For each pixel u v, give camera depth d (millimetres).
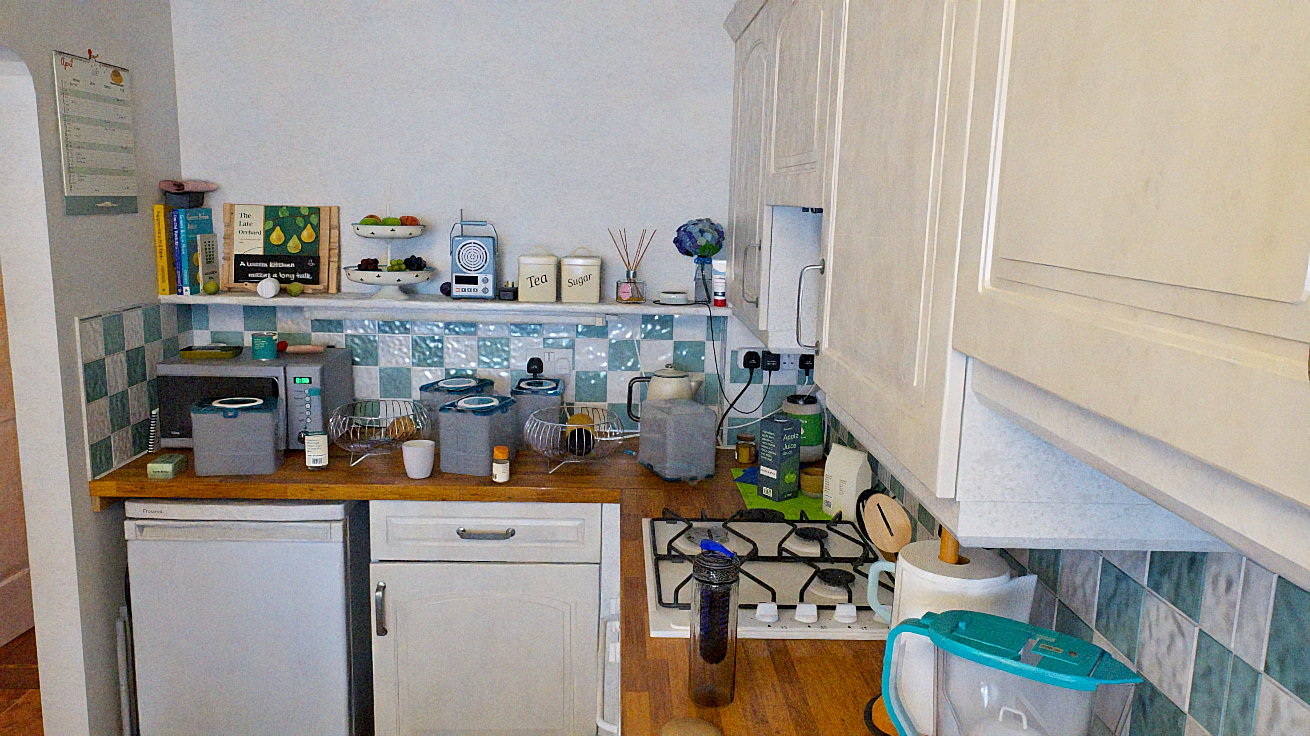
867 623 1660
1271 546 500
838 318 1366
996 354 799
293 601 2500
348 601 2566
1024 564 1463
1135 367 587
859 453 2213
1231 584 979
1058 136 696
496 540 2485
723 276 2818
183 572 2478
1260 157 478
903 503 2072
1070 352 670
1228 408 498
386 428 2783
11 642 3481
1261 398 474
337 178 2891
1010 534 948
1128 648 1168
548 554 2493
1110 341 617
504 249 2943
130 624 2630
